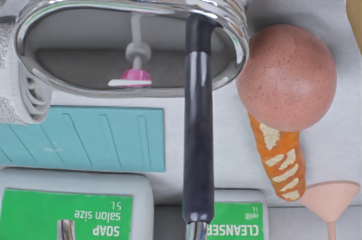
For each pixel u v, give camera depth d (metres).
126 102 0.313
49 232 0.408
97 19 0.138
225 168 0.436
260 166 0.429
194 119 0.140
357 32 0.154
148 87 0.178
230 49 0.152
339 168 0.434
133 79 0.172
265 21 0.225
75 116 0.327
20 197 0.425
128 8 0.133
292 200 0.463
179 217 0.566
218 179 0.468
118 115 0.324
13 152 0.403
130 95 0.182
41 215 0.416
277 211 0.572
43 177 0.440
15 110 0.228
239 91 0.219
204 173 0.131
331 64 0.202
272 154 0.334
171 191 0.514
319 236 0.554
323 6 0.211
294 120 0.208
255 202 0.481
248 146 0.382
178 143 0.379
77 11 0.134
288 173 0.377
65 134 0.359
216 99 0.306
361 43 0.152
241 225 0.465
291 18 0.222
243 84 0.211
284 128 0.218
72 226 0.125
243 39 0.145
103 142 0.373
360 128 0.344
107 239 0.407
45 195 0.427
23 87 0.222
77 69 0.166
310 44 0.196
